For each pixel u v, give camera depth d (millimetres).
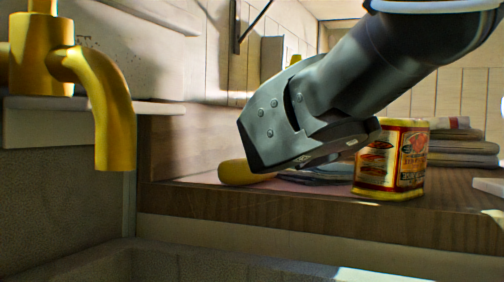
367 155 477
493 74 1648
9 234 362
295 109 416
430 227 431
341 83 357
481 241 415
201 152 656
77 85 429
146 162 542
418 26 286
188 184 540
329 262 467
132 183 544
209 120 674
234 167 514
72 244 427
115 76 235
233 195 503
